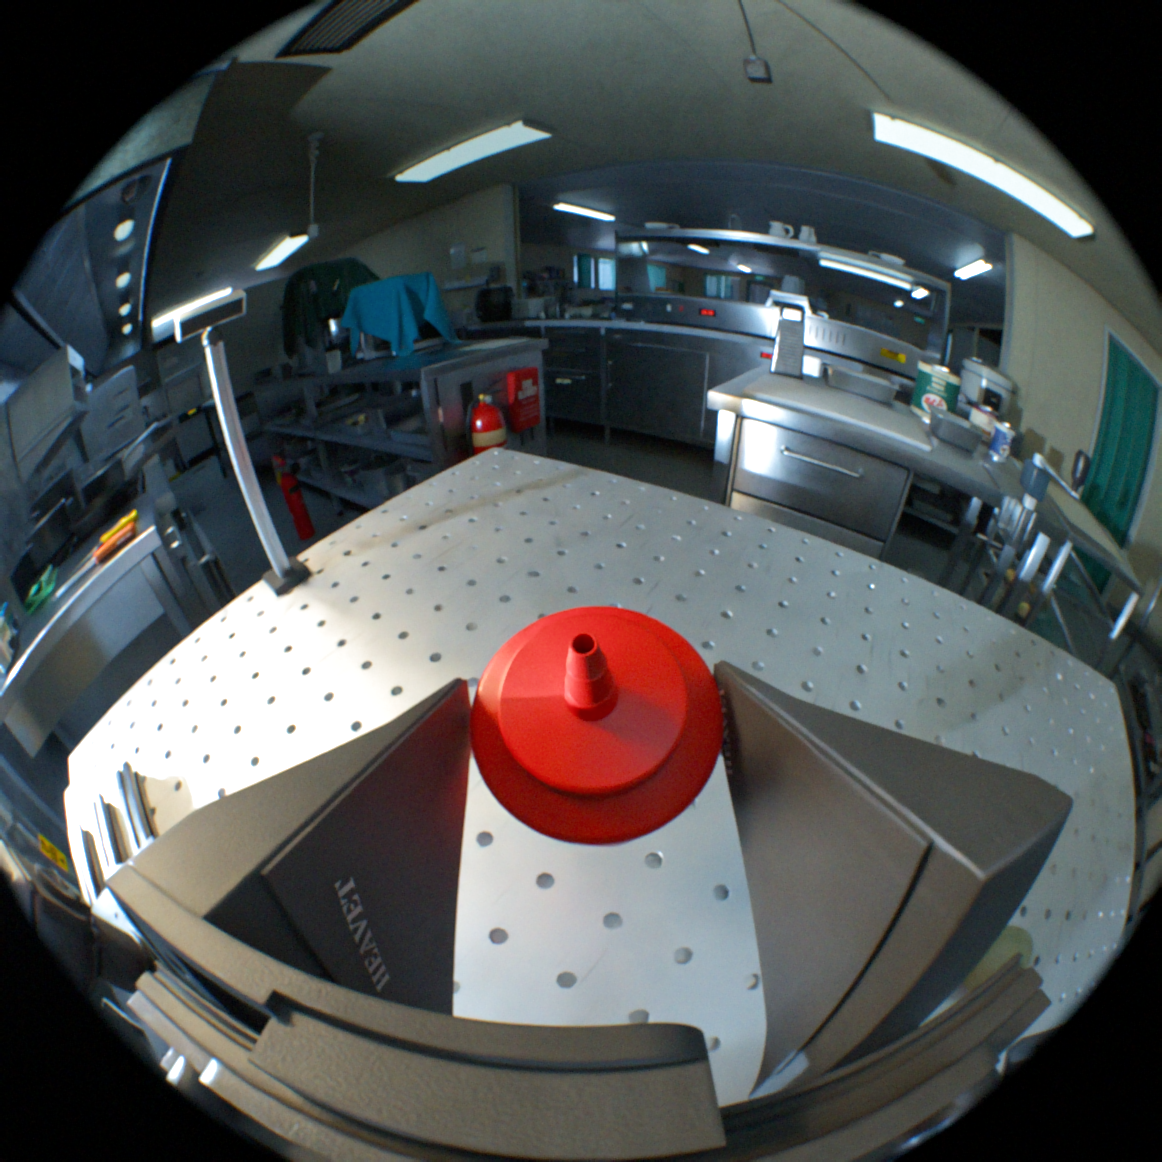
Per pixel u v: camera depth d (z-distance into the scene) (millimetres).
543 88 870
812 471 826
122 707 291
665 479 2558
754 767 69
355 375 1457
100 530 510
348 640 405
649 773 70
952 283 2882
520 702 79
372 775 51
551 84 834
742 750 75
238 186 855
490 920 210
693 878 231
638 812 75
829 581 467
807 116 783
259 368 2364
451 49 417
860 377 969
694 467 2713
